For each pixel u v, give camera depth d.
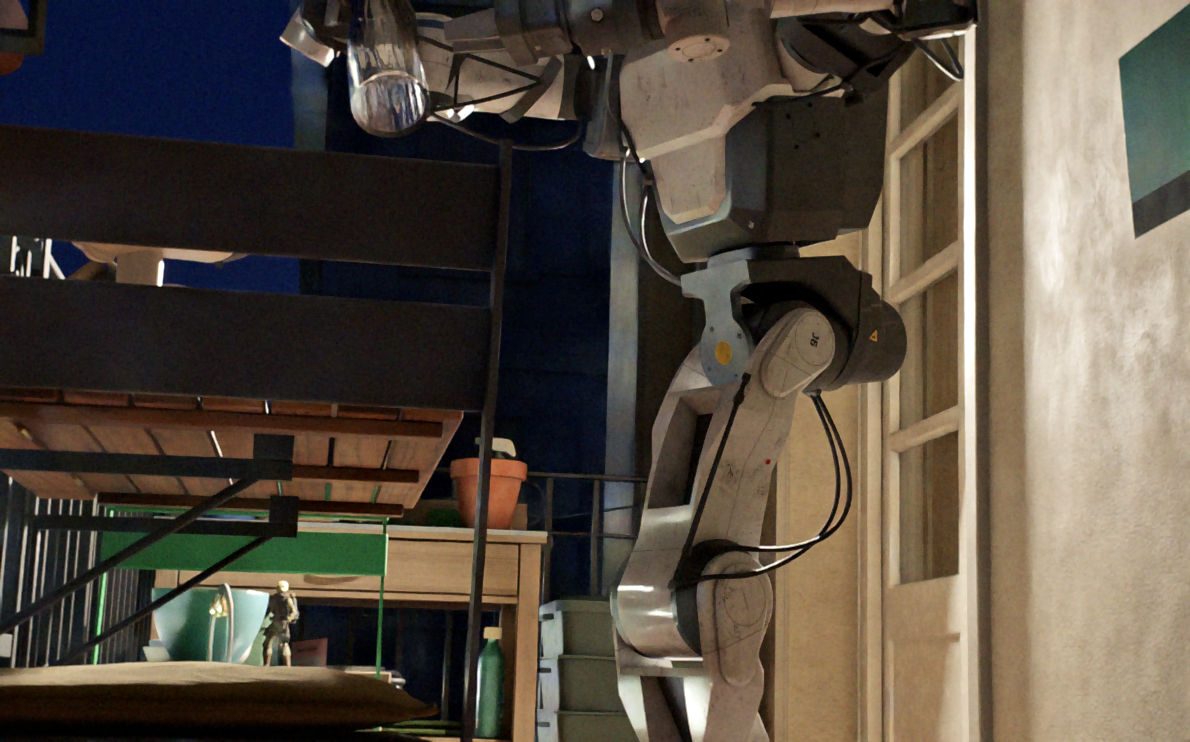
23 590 2.462
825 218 2.397
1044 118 2.711
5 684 1.141
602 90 2.567
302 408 1.598
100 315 1.120
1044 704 2.596
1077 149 2.584
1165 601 2.248
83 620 3.003
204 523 2.267
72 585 1.625
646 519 2.333
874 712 3.978
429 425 1.631
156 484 2.197
